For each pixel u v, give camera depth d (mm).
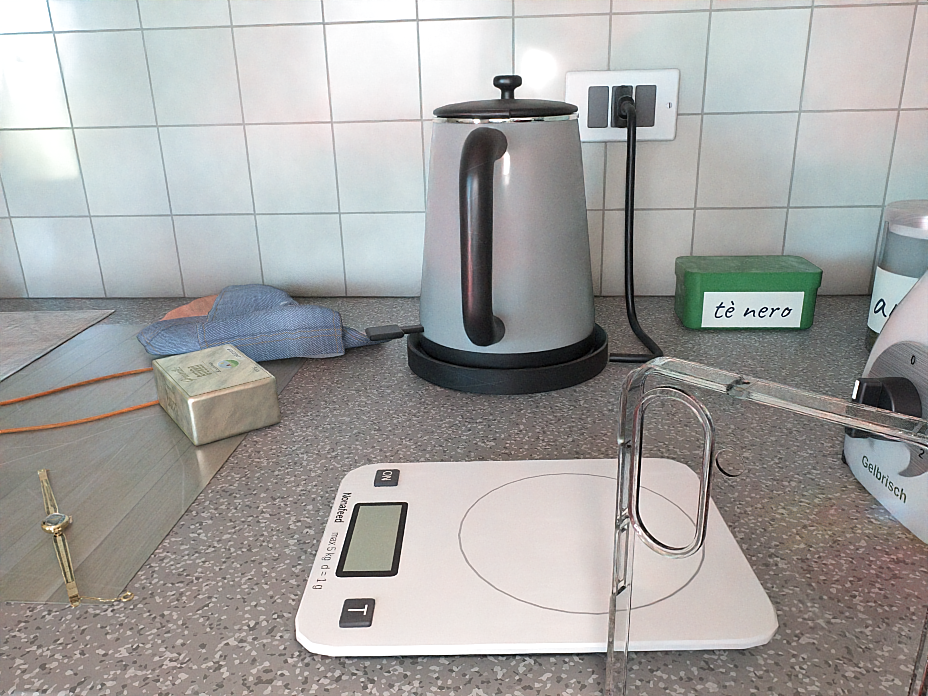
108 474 485
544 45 771
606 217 826
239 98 812
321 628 316
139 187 855
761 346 686
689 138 791
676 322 760
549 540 373
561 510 399
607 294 856
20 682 315
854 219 807
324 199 843
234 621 348
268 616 351
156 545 407
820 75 761
